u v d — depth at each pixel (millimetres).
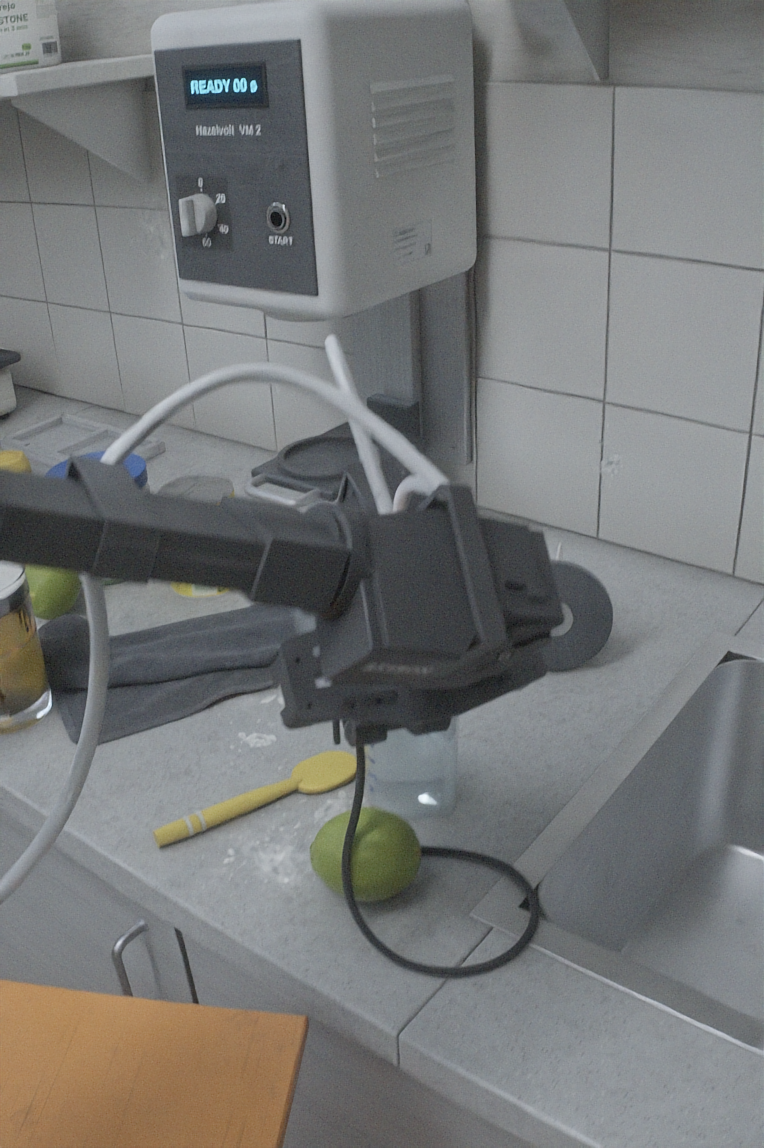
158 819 760
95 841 741
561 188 953
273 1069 560
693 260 908
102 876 751
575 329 1010
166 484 1040
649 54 853
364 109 825
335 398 437
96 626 393
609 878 800
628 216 924
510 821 739
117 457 382
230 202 880
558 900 722
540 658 588
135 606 1032
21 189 1456
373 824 656
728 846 982
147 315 1398
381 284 906
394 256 909
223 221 895
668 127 863
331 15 764
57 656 903
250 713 869
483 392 1111
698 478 994
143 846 735
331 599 396
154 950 804
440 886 688
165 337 1394
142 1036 582
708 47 819
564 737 819
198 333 1350
